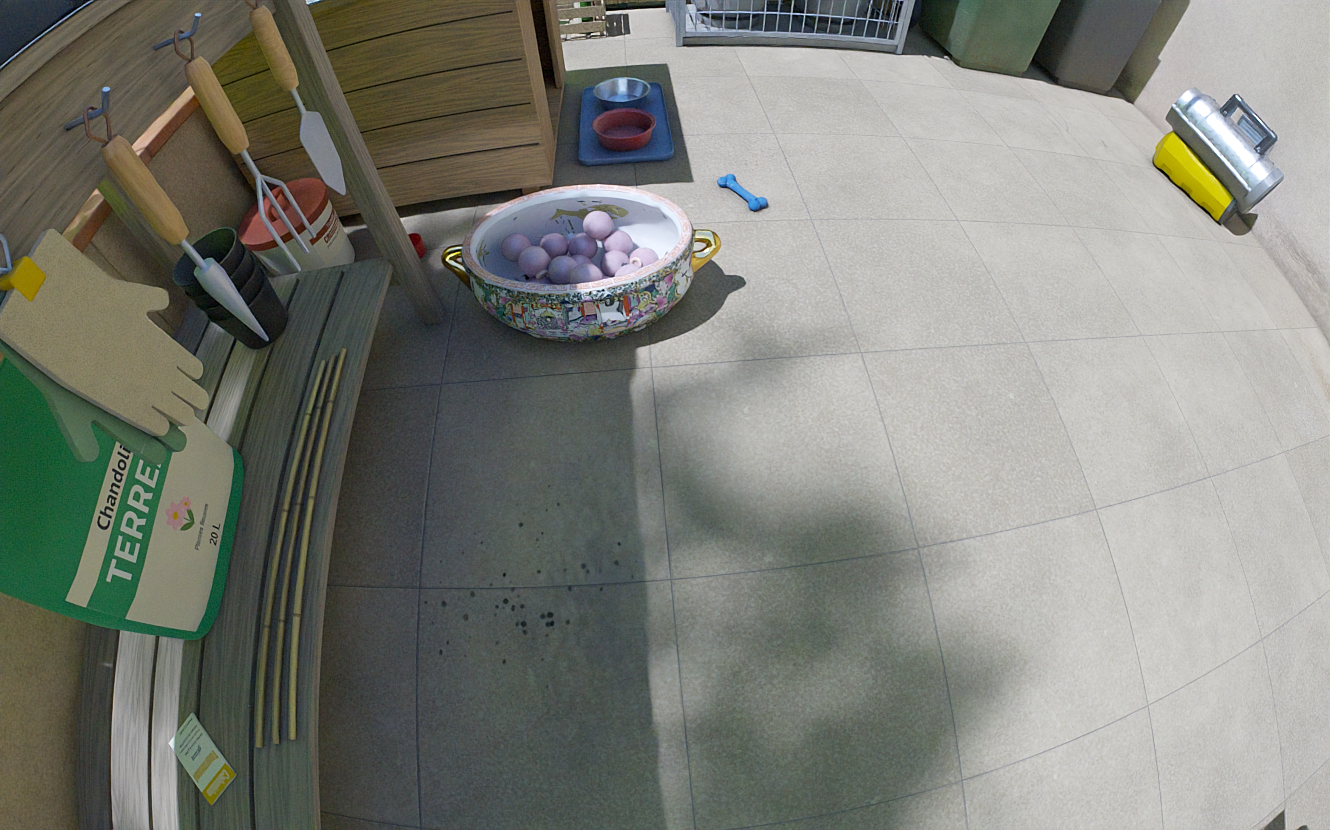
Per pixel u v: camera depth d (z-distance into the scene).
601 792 0.623
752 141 1.402
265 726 0.486
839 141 1.411
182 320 0.852
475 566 0.805
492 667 0.720
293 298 0.863
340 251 1.116
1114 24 1.457
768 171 1.323
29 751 0.332
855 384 0.975
